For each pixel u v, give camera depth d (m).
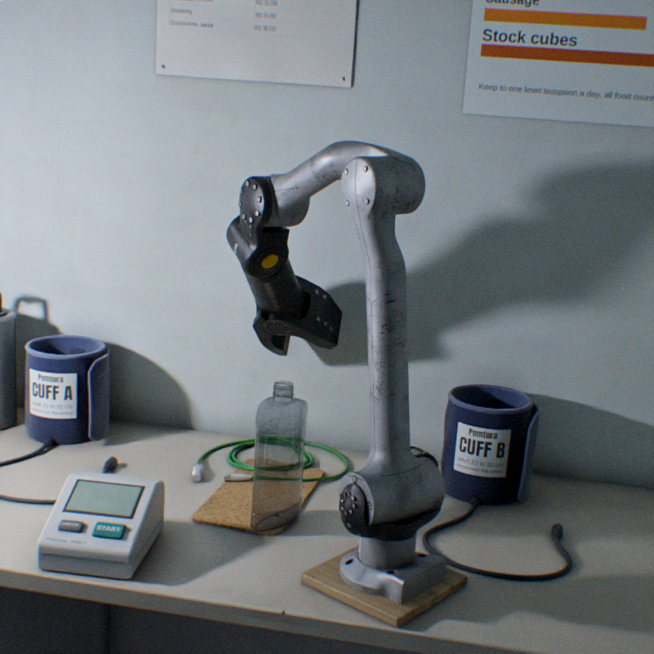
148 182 1.606
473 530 1.384
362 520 1.149
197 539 1.308
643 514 1.470
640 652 1.115
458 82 1.483
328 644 1.681
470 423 1.443
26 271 1.680
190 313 1.644
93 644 1.692
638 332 1.518
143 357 1.677
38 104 1.609
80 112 1.600
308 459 1.592
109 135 1.600
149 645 1.746
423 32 1.476
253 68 1.529
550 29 1.440
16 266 1.682
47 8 1.571
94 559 1.192
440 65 1.482
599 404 1.554
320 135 1.538
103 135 1.601
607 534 1.398
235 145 1.566
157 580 1.200
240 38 1.522
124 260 1.644
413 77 1.493
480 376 1.579
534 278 1.528
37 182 1.640
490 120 1.487
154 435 1.649
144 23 1.548
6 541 1.270
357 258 1.572
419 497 1.178
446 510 1.441
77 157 1.618
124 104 1.583
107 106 1.589
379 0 1.477
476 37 1.461
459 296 1.556
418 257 1.554
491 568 1.281
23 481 1.446
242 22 1.516
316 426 1.649
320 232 1.573
